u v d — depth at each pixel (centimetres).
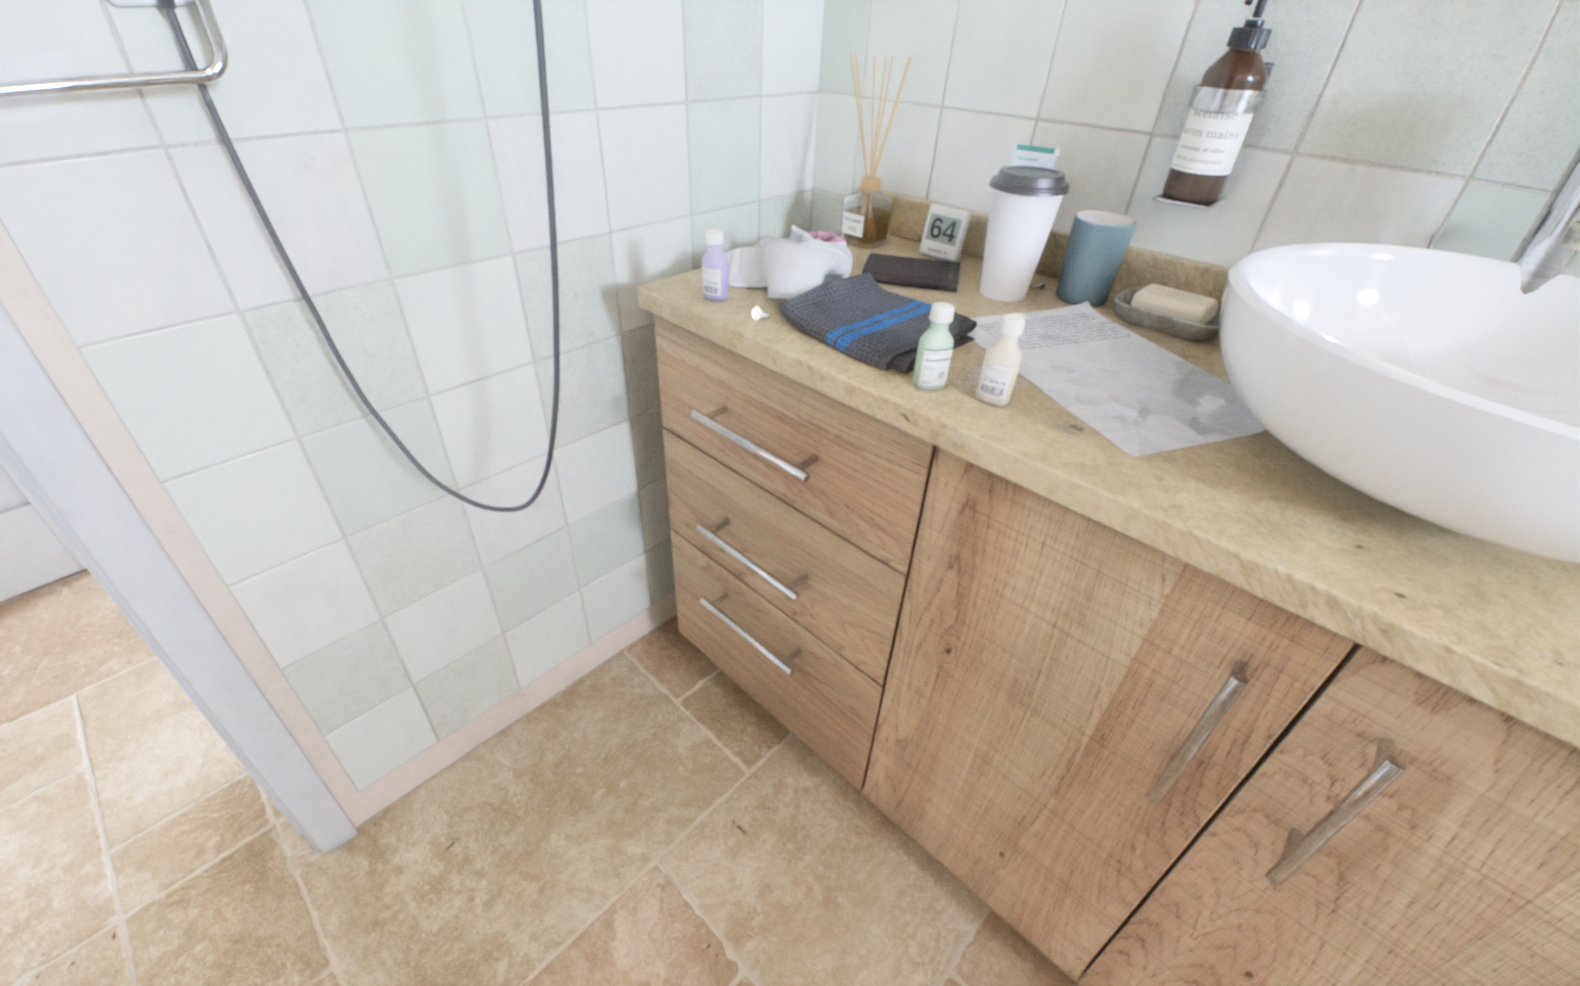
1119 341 75.2
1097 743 64.8
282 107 62.1
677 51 88.3
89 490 63.8
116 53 53.1
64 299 57.1
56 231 55.0
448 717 110.2
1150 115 78.9
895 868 104.8
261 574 79.0
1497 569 45.3
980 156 95.0
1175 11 73.4
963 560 67.5
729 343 77.1
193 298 63.5
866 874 103.9
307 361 72.7
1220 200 75.2
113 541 67.0
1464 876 46.0
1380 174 67.1
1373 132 66.2
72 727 120.4
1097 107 82.4
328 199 67.8
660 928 97.1
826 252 82.5
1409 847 47.9
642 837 107.6
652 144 91.5
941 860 93.5
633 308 101.2
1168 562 52.3
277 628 83.1
